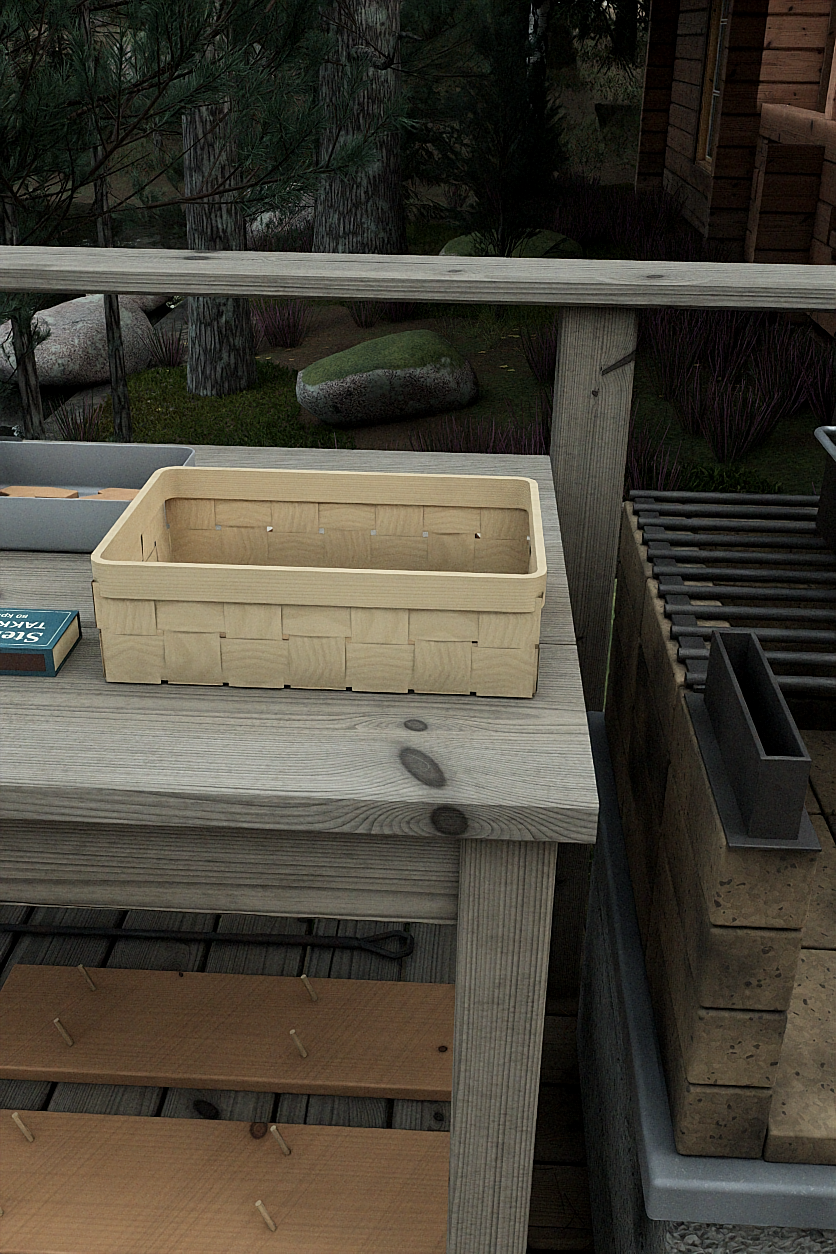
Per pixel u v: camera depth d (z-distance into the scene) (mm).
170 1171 1111
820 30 6499
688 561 1139
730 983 793
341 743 769
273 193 3111
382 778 734
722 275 1279
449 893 783
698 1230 891
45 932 1422
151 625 814
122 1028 1269
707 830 794
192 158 5679
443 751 763
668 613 1026
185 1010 1294
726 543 1171
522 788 727
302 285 1271
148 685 833
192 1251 1039
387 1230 1060
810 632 986
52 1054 1236
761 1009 802
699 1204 851
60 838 779
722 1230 890
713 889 769
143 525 910
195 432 5548
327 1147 1138
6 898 802
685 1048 843
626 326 1293
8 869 792
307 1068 1224
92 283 1281
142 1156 1126
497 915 776
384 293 1271
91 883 793
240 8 4336
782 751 772
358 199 8103
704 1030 811
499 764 750
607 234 8774
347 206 8133
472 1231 904
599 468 1362
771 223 5545
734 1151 858
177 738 772
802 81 6613
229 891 791
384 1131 1156
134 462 1157
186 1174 1109
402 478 962
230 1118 1189
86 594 966
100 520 1024
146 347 6939
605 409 1333
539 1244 1351
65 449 1155
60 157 3501
